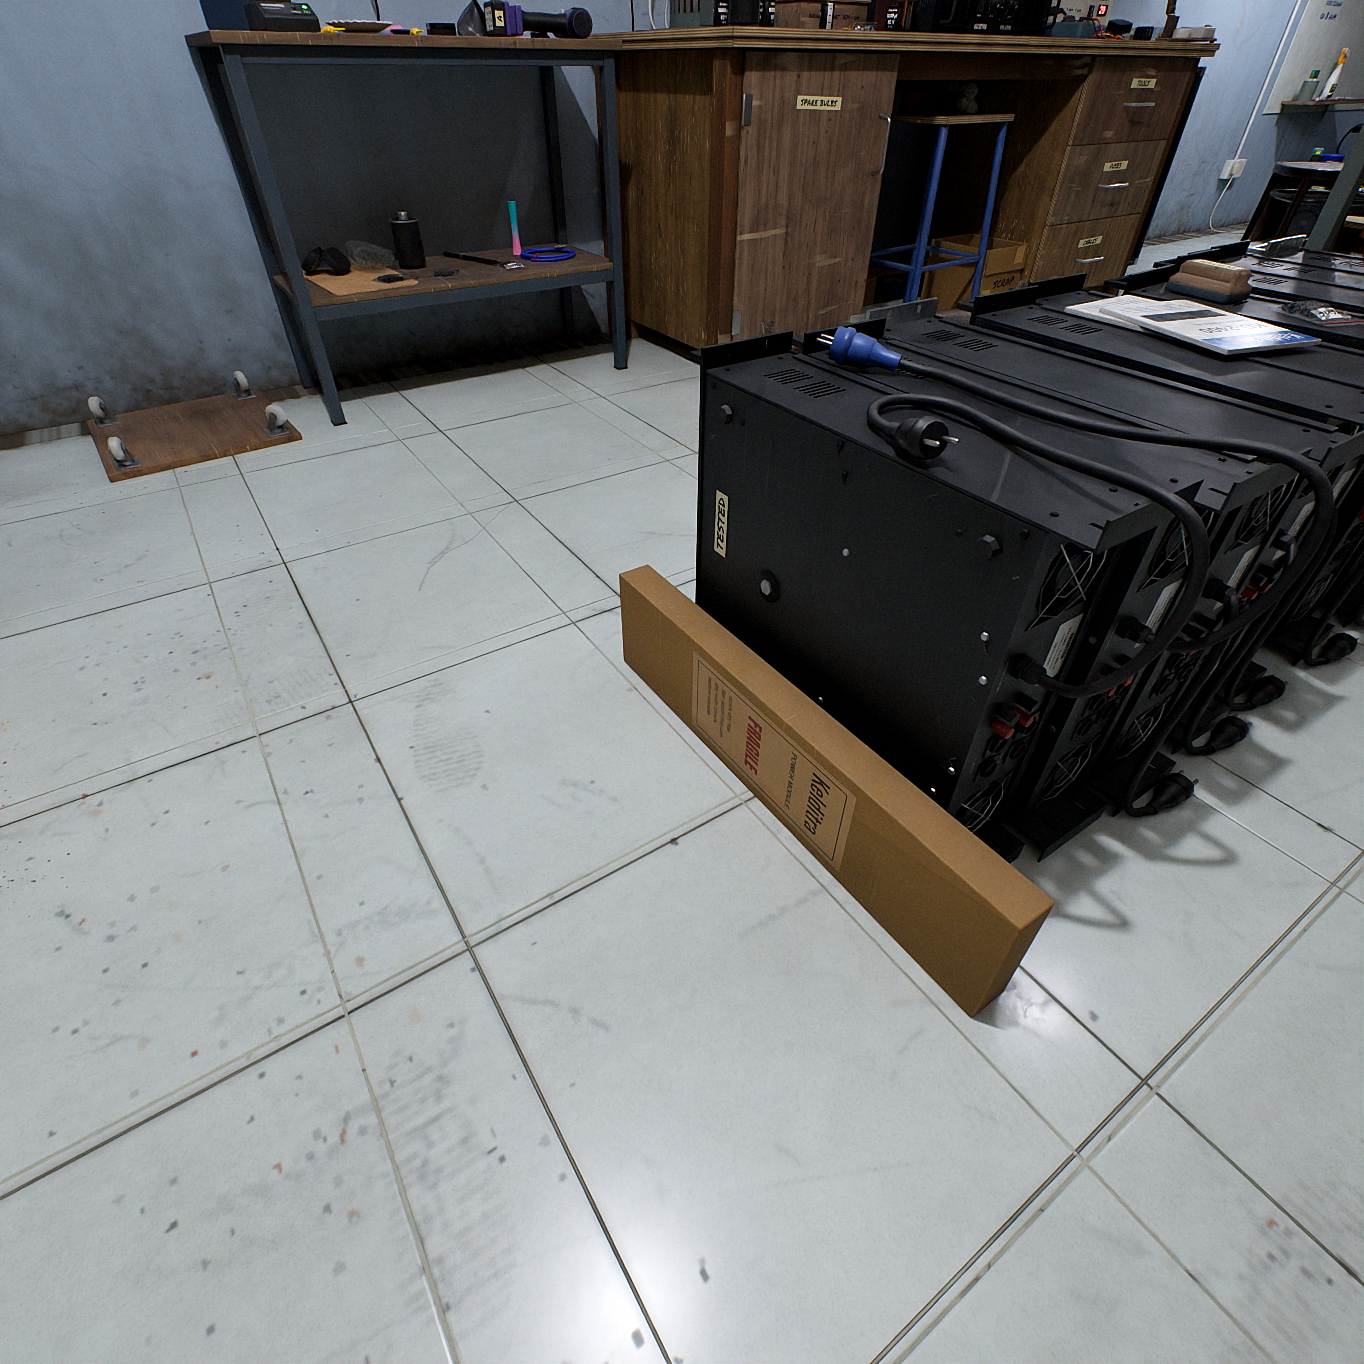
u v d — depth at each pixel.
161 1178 0.654
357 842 0.938
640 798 0.996
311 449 1.898
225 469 1.802
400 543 1.526
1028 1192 0.648
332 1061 0.731
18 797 0.993
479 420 2.058
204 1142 0.676
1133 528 0.573
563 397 2.204
